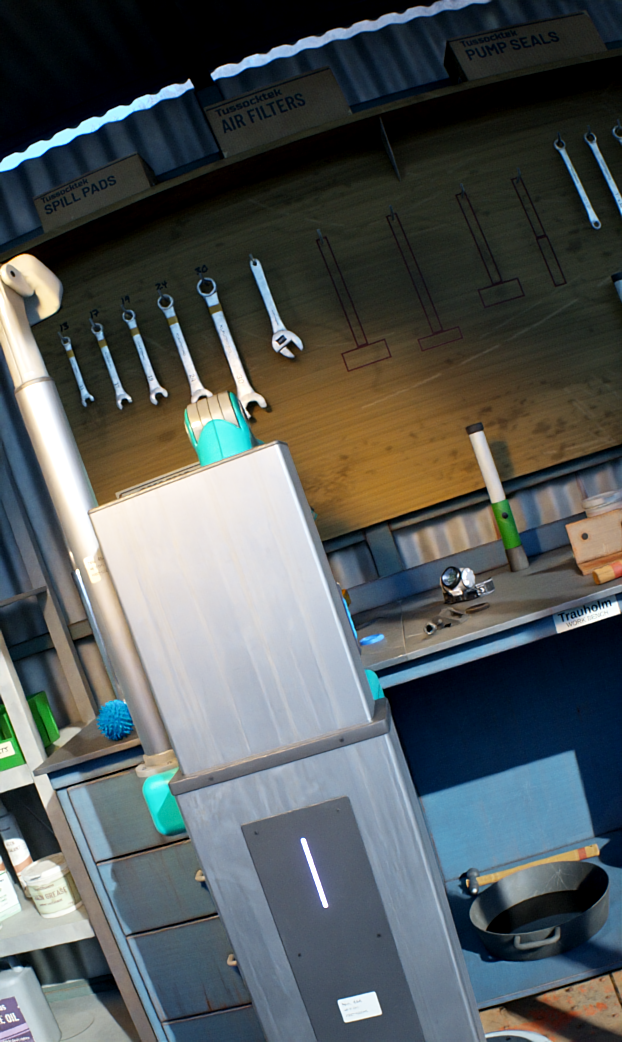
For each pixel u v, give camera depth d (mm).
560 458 1999
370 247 1984
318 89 1787
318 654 1026
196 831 1083
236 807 1067
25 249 1979
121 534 1043
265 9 1872
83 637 2411
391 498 2096
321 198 1979
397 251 1974
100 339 2116
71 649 2312
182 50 1804
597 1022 1789
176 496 1022
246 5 1814
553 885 1959
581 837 2168
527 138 1848
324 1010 1096
